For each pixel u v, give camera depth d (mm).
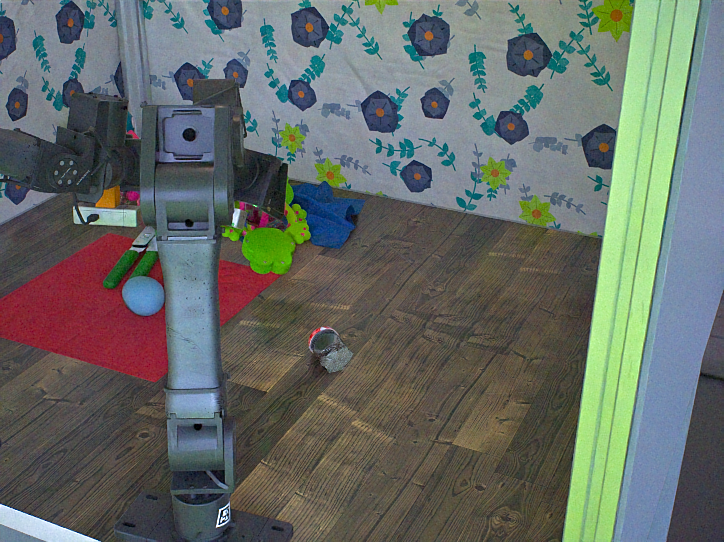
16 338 1459
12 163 1195
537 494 1164
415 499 1154
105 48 1973
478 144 1807
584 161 1735
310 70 1891
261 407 1313
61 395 1333
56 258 1692
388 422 1286
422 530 1108
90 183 1284
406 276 1647
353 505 1143
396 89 1831
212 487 1052
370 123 1884
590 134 1710
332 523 1116
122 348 1437
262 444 1243
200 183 974
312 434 1262
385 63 1818
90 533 1098
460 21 1724
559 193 1780
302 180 2005
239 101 1302
